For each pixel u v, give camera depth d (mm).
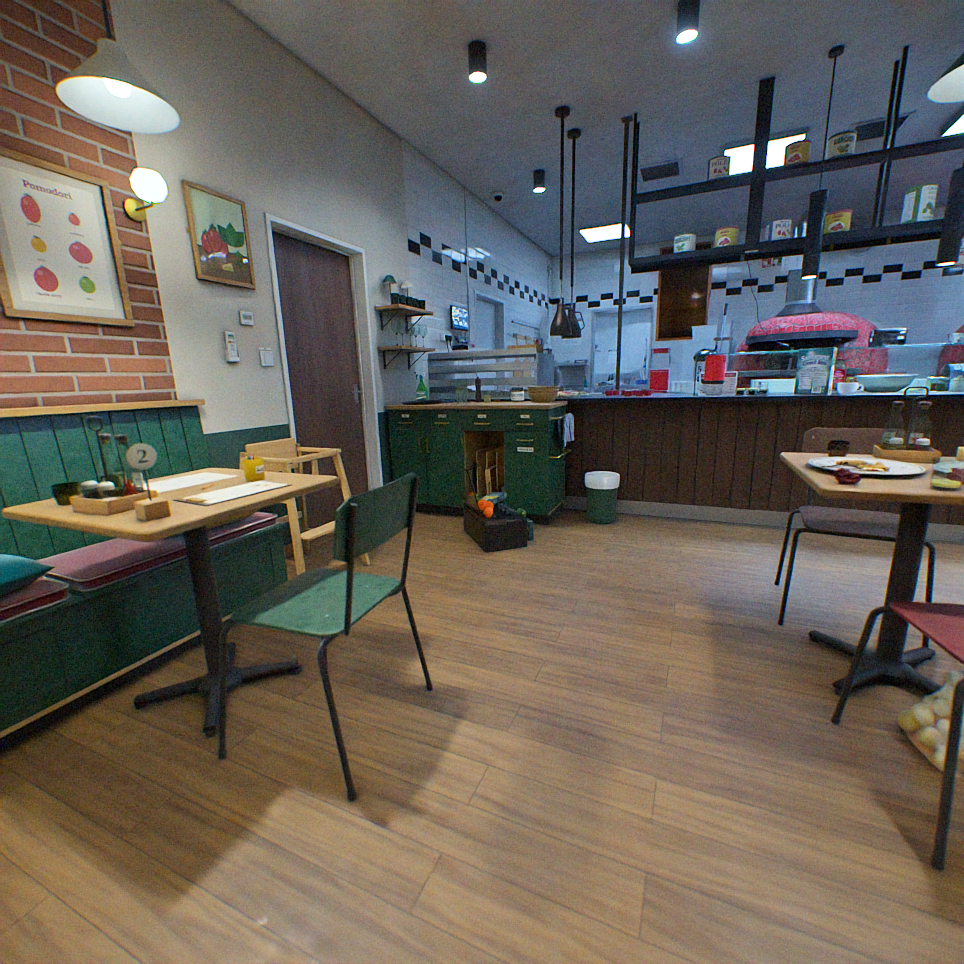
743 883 1023
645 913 971
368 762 1379
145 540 1137
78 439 1944
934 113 3678
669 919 959
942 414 2864
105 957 924
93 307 1962
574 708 1578
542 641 1984
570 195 5120
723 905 982
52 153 1816
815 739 1415
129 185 2062
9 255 1716
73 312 1901
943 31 2779
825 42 2843
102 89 1347
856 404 3021
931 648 1854
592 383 7907
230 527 2113
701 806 1207
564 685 1697
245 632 2128
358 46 2759
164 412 2257
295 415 3141
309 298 3184
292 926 967
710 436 3409
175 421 2304
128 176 2057
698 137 3943
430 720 1542
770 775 1294
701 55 2926
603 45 2812
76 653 1587
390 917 978
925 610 1265
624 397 3582
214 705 1580
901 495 1290
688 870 1053
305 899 1017
